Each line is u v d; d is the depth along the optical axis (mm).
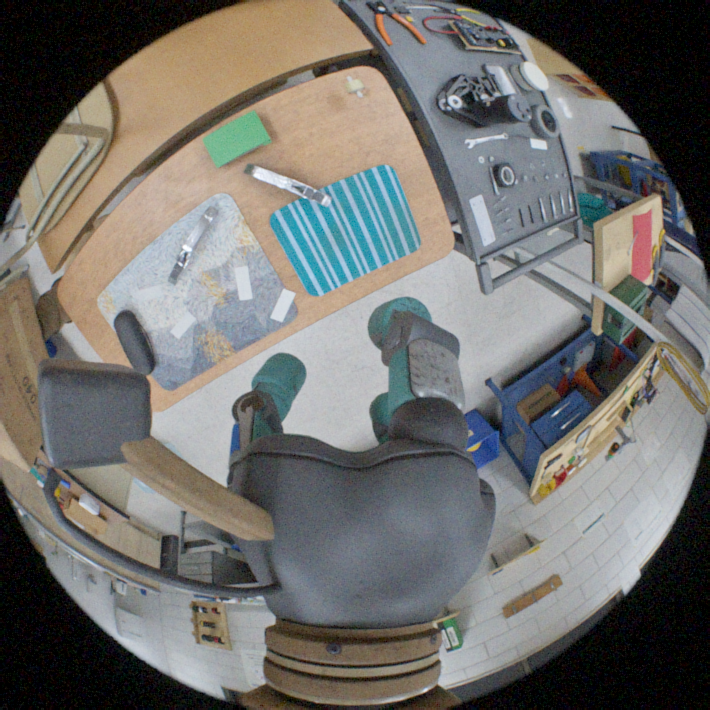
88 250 371
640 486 1082
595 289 688
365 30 261
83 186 293
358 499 66
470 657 884
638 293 586
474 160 468
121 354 517
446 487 62
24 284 272
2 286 476
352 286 561
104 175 312
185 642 1404
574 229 595
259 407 134
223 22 169
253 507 58
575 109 819
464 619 1208
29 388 307
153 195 369
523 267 622
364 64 483
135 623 1202
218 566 1691
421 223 513
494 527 1699
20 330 274
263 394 142
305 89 326
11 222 451
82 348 1158
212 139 321
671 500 686
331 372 1624
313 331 1460
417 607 52
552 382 1789
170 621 1669
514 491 1832
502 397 1784
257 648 1393
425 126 422
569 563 1108
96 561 1280
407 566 58
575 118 872
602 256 600
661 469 984
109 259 401
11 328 237
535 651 620
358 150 414
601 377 2013
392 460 70
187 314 510
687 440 844
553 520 1462
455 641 948
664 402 1309
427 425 74
